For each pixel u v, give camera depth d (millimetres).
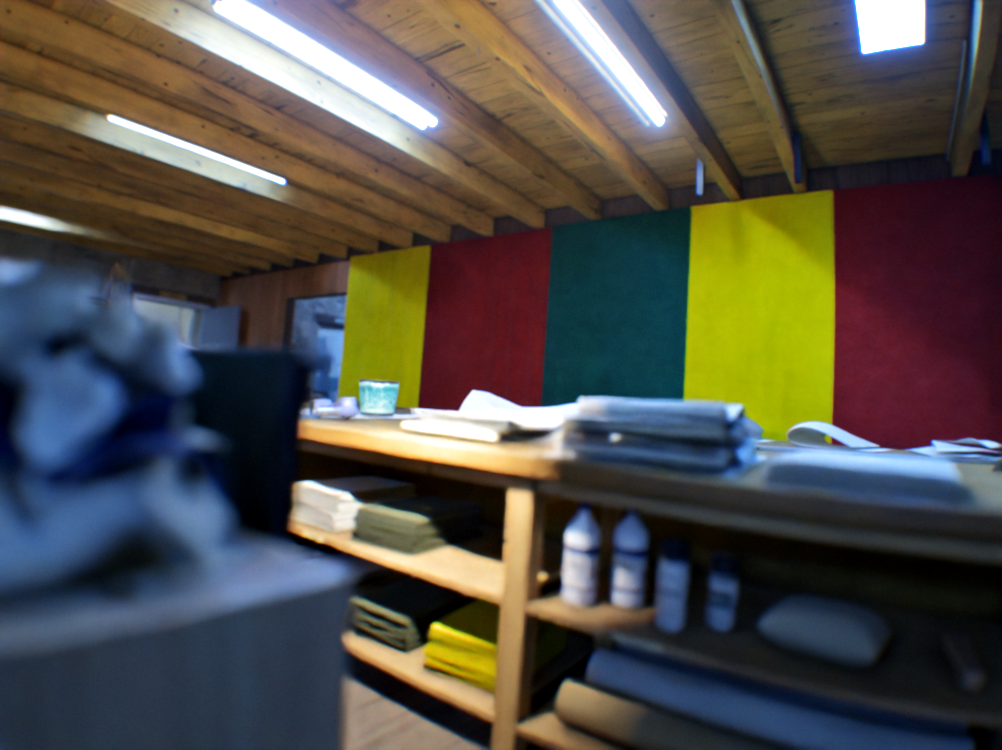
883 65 2678
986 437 3170
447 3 2358
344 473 2386
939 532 874
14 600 459
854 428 3656
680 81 3072
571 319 5048
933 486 875
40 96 3410
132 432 590
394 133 3777
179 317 11055
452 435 1531
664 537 1759
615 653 1476
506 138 3800
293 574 651
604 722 1229
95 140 3778
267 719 570
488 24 2603
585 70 3070
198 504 627
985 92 2435
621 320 4764
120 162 4410
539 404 5150
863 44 2457
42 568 457
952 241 3388
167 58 3073
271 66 2991
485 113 3603
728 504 1036
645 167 4255
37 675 392
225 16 2697
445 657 1532
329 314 10990
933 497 874
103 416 548
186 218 6033
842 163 3873
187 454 594
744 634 1196
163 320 652
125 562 579
